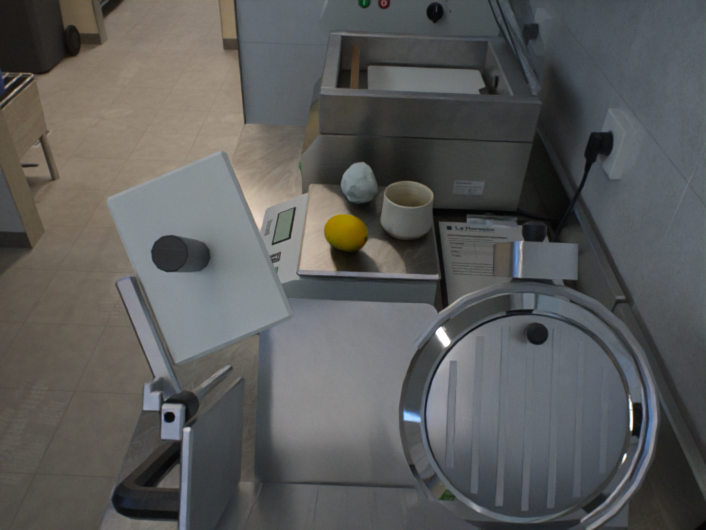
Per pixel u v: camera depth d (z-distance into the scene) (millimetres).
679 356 775
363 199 1051
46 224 2658
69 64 4082
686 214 772
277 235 1061
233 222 440
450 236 1163
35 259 2469
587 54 1131
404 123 1104
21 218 2424
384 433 609
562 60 1271
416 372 614
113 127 3389
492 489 605
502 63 1212
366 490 591
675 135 806
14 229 2472
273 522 504
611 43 1024
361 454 608
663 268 824
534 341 584
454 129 1110
